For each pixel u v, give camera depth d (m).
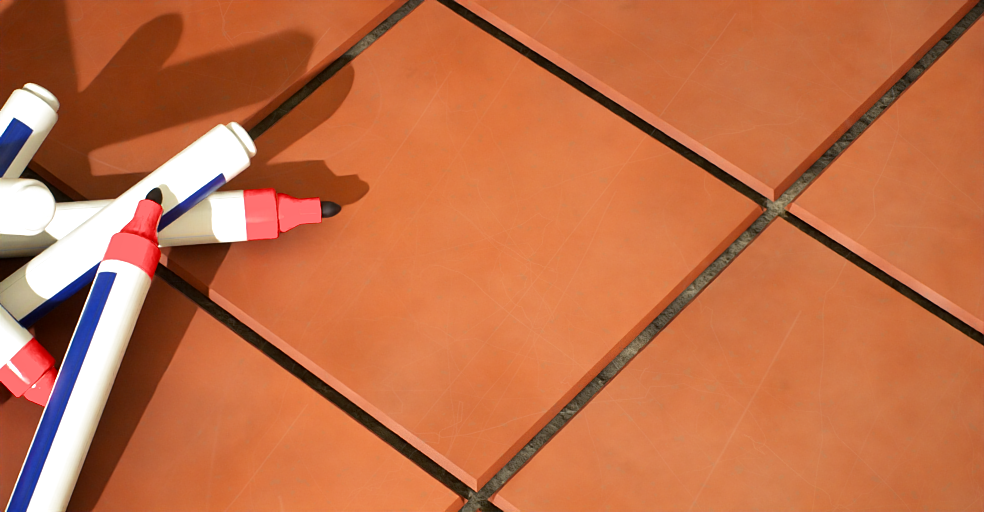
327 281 0.837
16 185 0.753
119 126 0.876
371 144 0.874
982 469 0.797
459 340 0.824
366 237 0.849
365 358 0.818
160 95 0.885
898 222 0.857
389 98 0.887
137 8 0.910
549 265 0.843
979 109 0.889
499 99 0.888
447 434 0.801
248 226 0.835
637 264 0.844
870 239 0.852
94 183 0.860
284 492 0.786
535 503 0.786
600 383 0.819
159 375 0.812
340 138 0.875
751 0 0.919
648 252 0.848
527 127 0.880
